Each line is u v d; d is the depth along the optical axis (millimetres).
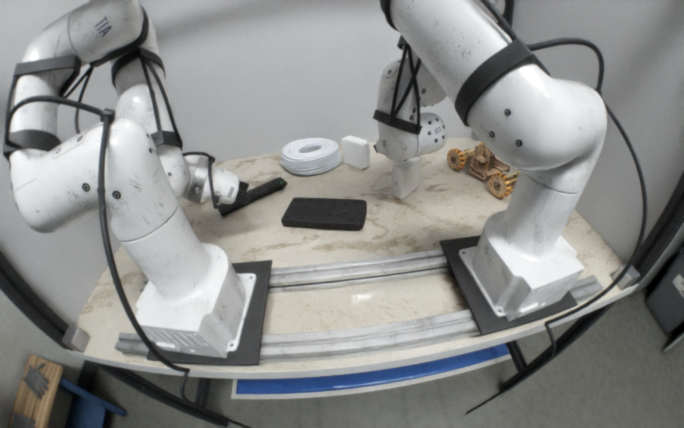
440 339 314
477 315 310
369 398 867
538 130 145
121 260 472
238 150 822
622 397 631
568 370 816
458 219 519
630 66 273
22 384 354
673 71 180
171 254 231
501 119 161
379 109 395
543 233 257
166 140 267
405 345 312
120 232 191
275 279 386
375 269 393
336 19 598
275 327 354
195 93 673
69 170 137
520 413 736
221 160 836
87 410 589
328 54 662
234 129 772
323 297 393
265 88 703
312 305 382
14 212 211
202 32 560
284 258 462
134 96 234
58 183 133
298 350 296
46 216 135
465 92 175
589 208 472
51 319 254
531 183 244
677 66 167
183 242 243
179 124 726
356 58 677
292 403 858
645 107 271
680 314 659
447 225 507
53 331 249
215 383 906
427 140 411
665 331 751
